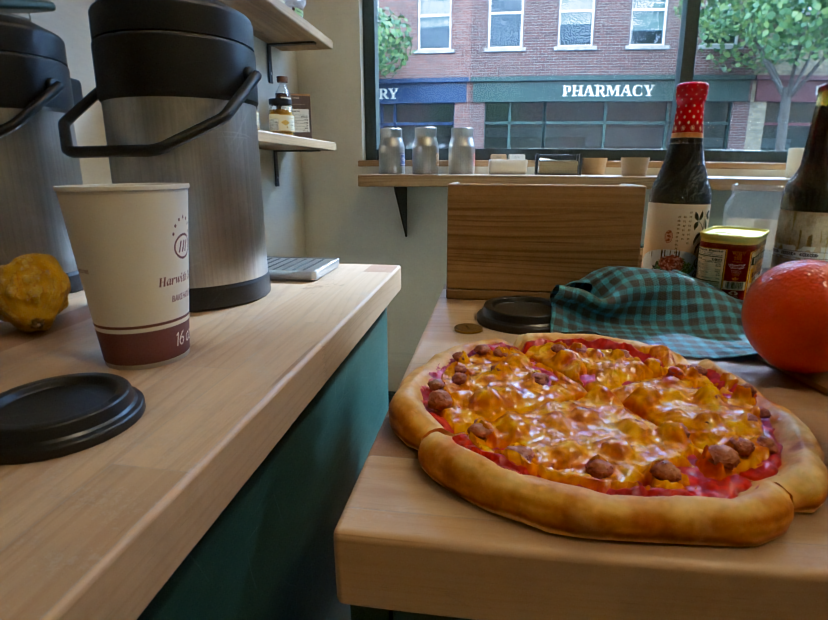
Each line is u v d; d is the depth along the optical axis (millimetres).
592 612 199
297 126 1670
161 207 352
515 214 548
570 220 541
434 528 209
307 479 464
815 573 183
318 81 1890
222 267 530
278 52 1726
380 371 762
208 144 497
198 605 288
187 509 241
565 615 201
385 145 1748
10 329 468
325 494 518
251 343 433
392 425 280
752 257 500
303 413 448
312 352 414
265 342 435
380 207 1980
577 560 194
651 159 1838
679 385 312
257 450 315
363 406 665
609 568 193
